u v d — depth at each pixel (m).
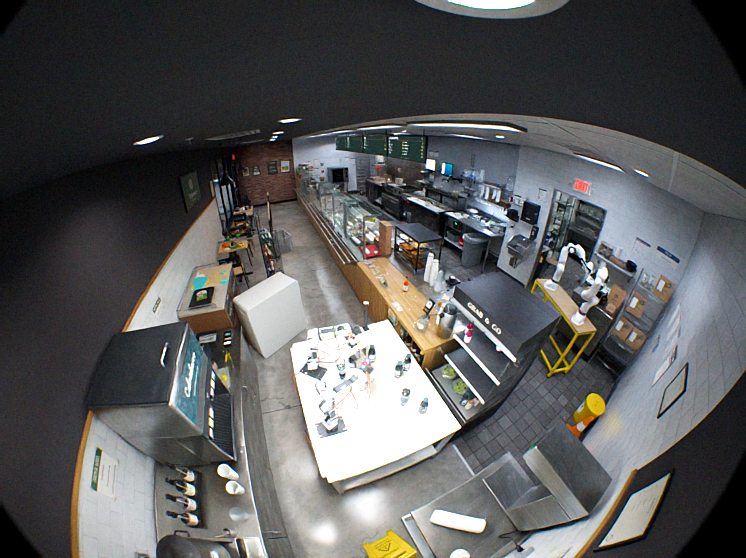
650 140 0.300
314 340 1.689
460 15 0.180
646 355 1.309
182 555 0.305
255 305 2.624
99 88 0.167
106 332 0.965
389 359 2.046
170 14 0.107
